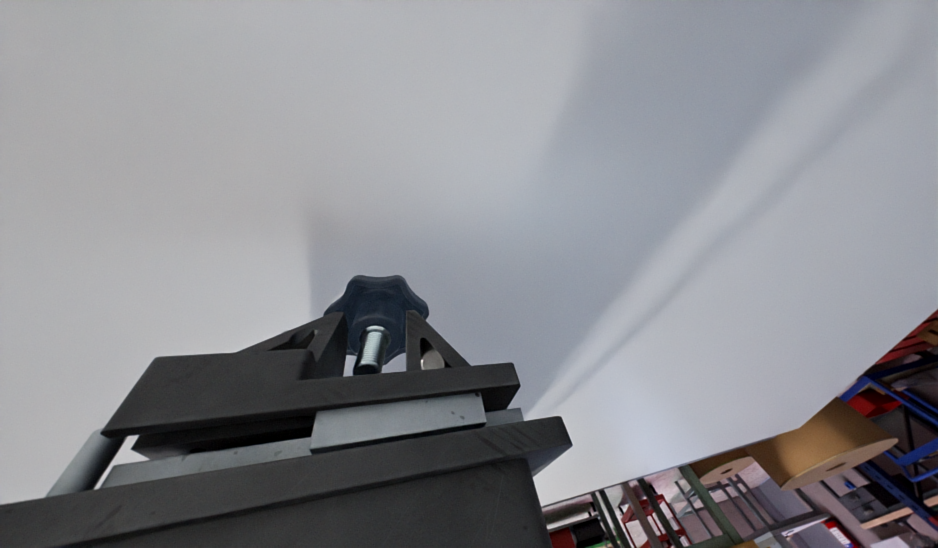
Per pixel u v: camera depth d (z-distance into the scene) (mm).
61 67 121
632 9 149
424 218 193
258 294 201
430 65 145
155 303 190
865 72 194
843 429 1029
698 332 347
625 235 236
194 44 125
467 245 211
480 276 231
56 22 114
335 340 97
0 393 206
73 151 137
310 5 125
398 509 54
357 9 129
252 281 194
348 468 54
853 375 551
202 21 121
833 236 291
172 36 122
